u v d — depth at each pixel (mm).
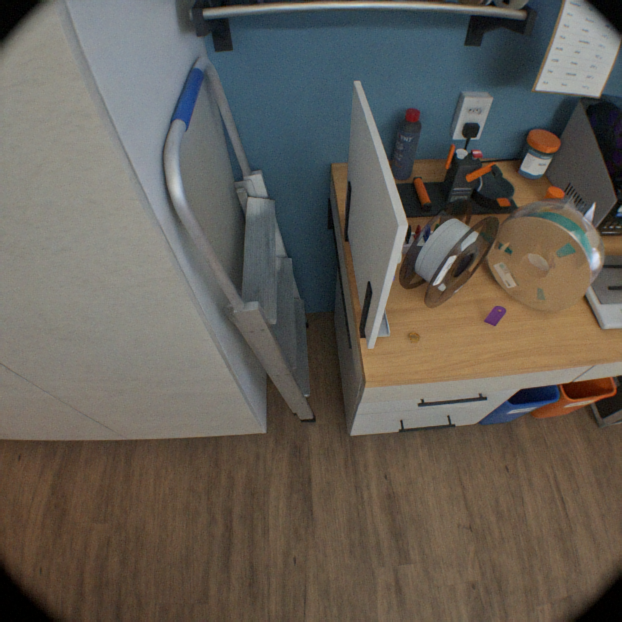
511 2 531
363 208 584
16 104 281
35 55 249
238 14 515
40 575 1039
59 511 1172
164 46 468
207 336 656
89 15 271
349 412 1223
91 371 751
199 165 645
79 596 1016
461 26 706
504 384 729
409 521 1163
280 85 803
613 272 727
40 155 328
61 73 267
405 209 864
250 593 1050
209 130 733
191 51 606
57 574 1050
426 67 783
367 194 543
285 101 836
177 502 1205
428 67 783
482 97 817
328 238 1241
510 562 1073
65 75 269
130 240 440
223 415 1059
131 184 373
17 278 479
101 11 291
